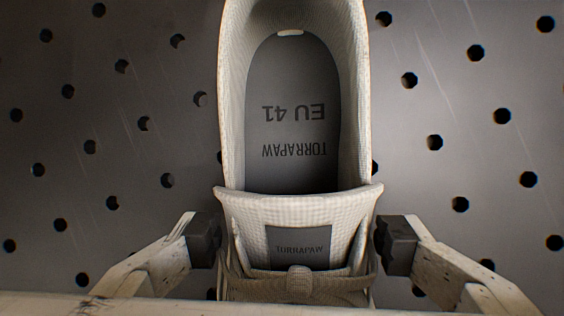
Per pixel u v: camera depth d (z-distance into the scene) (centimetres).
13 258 20.0
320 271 8.2
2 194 20.0
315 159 15.0
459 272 7.1
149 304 5.6
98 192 19.4
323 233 7.8
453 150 17.4
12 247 20.6
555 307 17.1
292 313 5.3
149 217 19.1
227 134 10.3
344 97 13.5
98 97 19.2
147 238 19.2
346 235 8.7
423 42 17.4
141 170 19.1
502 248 17.3
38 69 19.5
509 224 17.2
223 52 9.6
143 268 7.8
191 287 19.0
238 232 9.0
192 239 9.0
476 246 17.4
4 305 5.7
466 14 17.1
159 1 18.7
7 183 19.9
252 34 13.1
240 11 9.3
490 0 17.0
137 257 7.9
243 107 14.5
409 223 9.1
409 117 17.5
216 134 18.6
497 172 17.2
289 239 8.0
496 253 17.3
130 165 19.1
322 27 13.3
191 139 18.7
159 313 5.4
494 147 17.2
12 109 19.8
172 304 5.6
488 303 6.0
